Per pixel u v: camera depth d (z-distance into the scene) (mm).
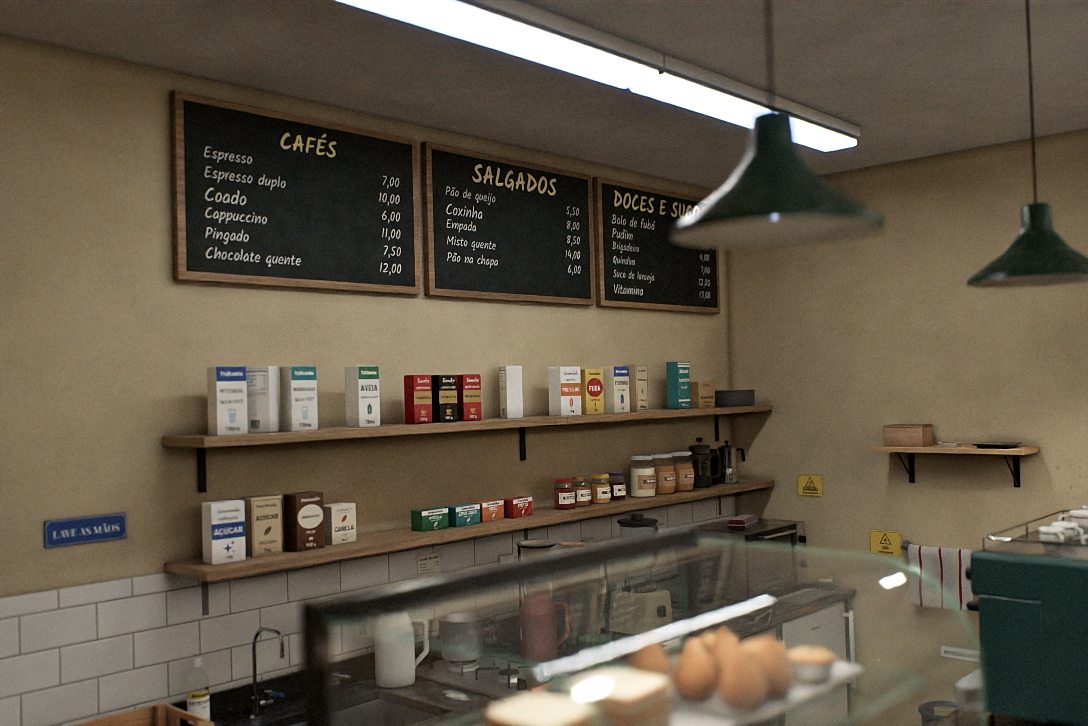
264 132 3184
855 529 4662
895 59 3064
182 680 2950
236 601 3085
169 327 2967
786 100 3462
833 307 4732
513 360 3996
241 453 3123
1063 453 4061
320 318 3349
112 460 2832
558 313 4196
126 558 2851
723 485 4730
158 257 2950
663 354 4711
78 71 2798
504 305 3970
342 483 3390
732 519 4560
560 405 3957
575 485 4237
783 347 4909
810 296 4812
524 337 4045
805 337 4830
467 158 3811
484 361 3882
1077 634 2454
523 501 3774
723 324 5083
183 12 2537
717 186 4972
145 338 2913
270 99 3238
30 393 2679
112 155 2860
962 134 4034
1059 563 2483
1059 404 4071
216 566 2844
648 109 3551
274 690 3153
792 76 3210
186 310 3007
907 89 3386
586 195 4303
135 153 2909
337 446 3381
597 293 4362
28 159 2695
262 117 3180
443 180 3720
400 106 3431
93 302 2808
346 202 3403
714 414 4999
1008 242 4201
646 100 3438
